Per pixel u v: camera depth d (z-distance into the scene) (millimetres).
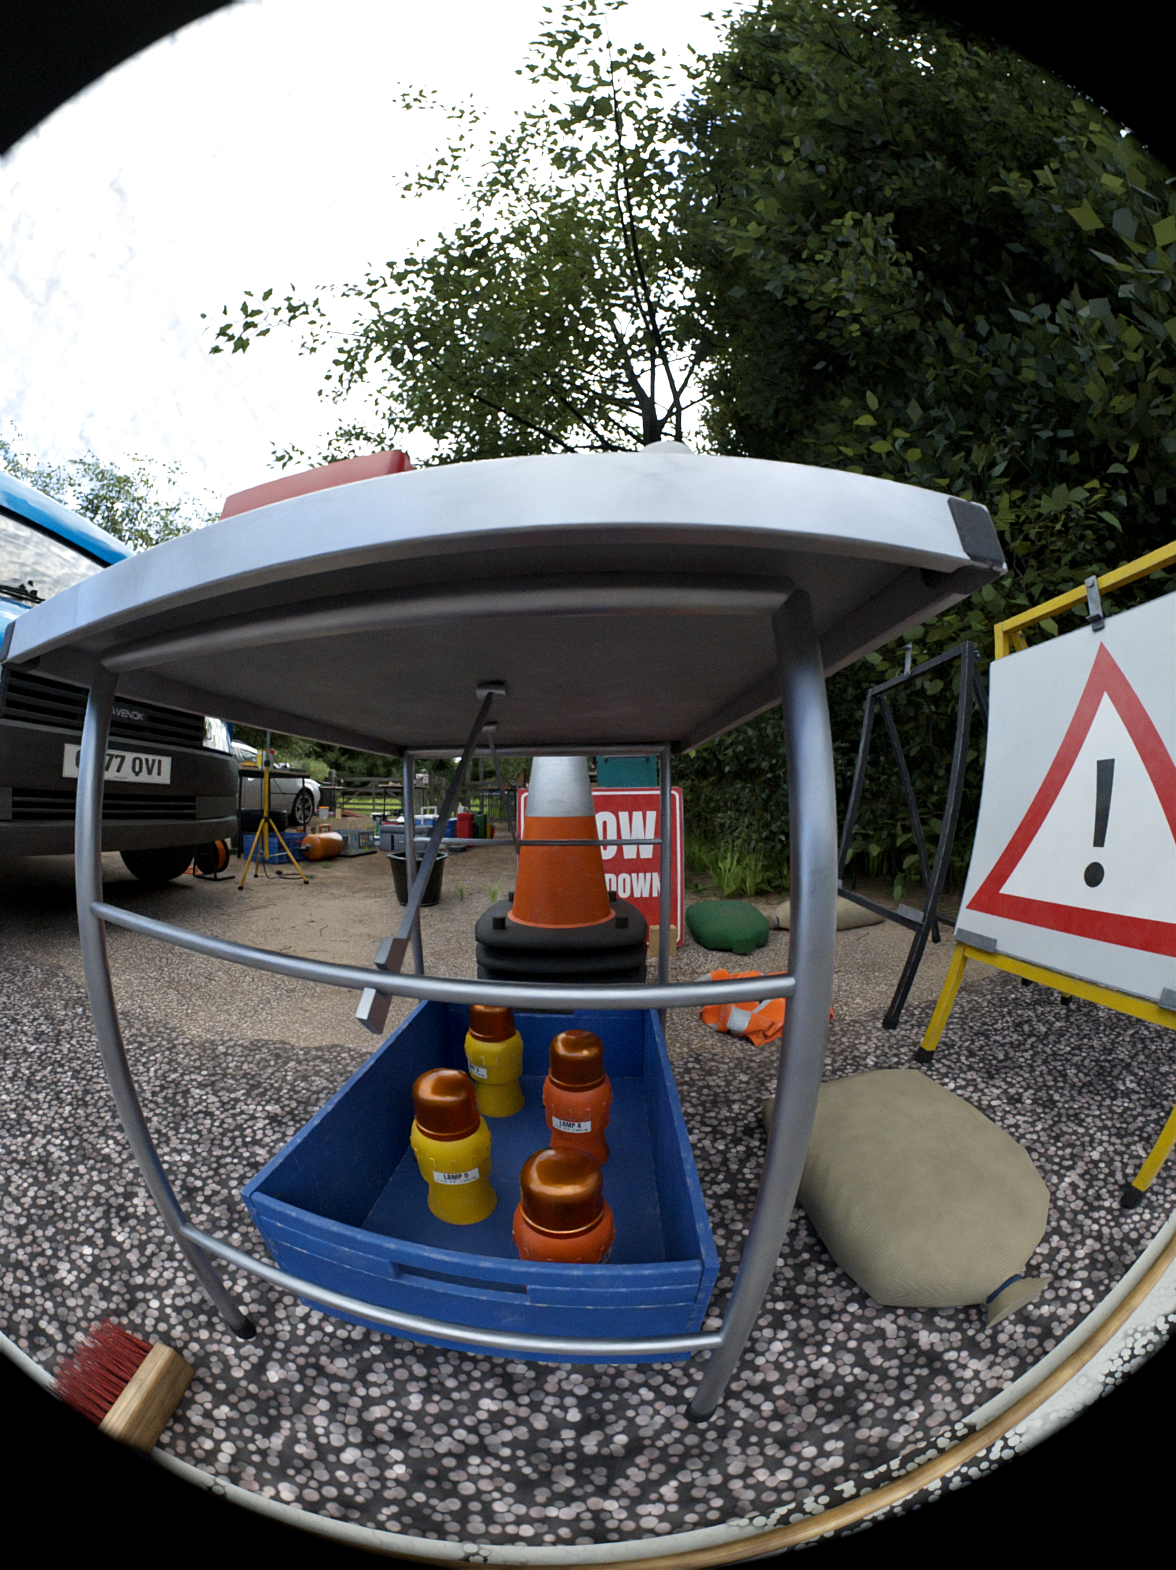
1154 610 319
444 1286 194
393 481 138
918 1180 274
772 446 6892
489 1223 373
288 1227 199
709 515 130
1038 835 540
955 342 1306
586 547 189
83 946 178
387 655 330
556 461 135
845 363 3470
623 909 1214
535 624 282
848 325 2159
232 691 402
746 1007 958
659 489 132
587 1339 134
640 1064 752
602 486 133
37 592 1762
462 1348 174
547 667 380
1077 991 362
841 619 257
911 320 1091
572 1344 129
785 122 920
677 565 204
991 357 1366
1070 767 494
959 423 1742
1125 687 386
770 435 6765
